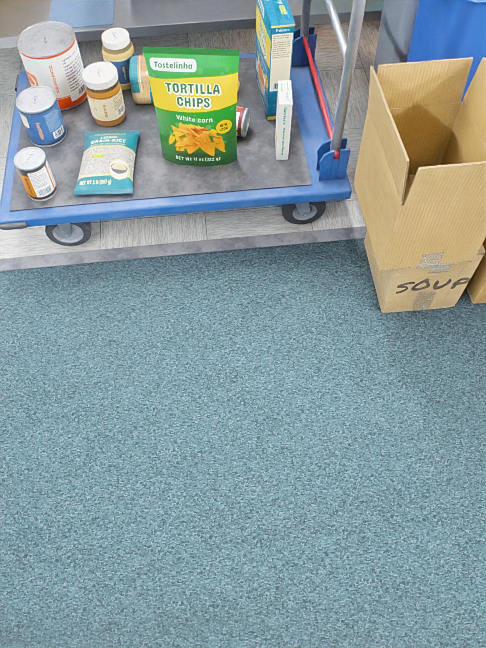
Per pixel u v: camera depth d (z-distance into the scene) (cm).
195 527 128.5
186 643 116.9
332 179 152.6
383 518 129.2
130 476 134.4
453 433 139.0
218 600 121.0
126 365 148.8
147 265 164.5
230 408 142.7
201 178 152.8
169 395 144.5
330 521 129.0
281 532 127.9
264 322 154.9
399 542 126.6
